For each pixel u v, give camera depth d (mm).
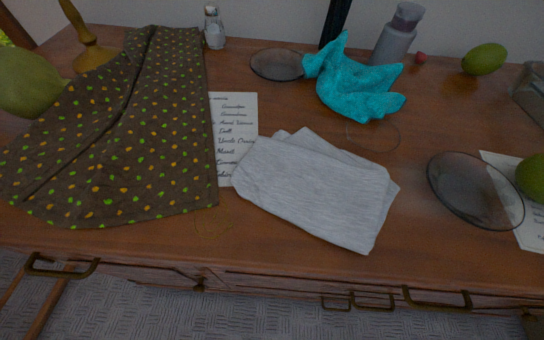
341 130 351
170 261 235
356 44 526
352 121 365
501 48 416
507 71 486
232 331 864
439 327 910
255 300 928
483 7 448
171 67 402
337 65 393
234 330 866
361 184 271
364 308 480
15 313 858
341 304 937
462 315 939
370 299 671
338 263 236
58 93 315
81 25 362
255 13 487
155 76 379
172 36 468
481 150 343
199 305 906
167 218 253
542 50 507
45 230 238
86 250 231
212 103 370
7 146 288
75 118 322
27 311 863
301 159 291
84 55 395
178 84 374
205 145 313
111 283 933
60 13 517
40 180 264
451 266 240
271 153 300
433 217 273
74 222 237
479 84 450
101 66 365
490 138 360
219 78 412
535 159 278
